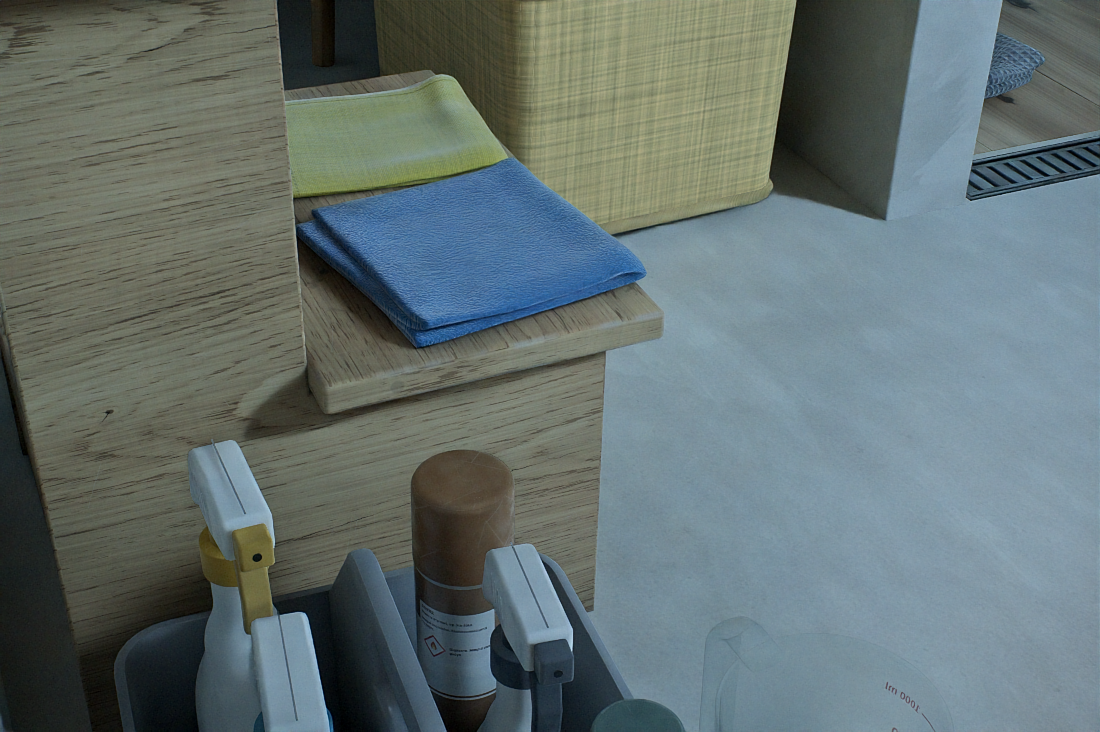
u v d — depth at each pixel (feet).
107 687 2.879
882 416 4.009
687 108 4.619
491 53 4.358
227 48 2.319
